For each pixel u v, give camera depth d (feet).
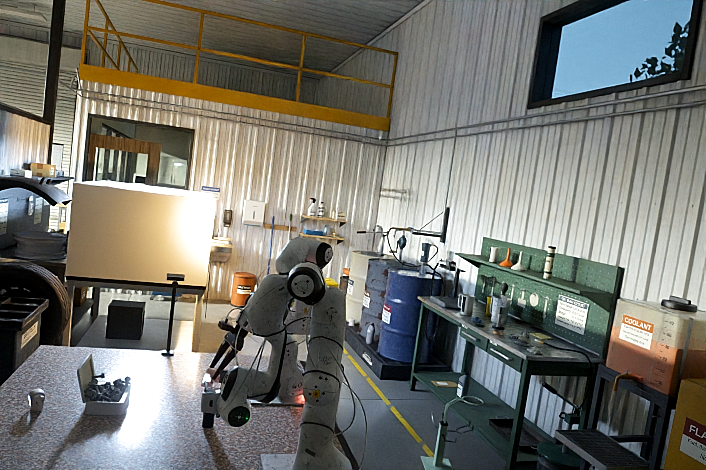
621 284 11.178
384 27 27.809
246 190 24.433
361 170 25.882
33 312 9.716
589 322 11.748
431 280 17.095
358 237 26.250
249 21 23.538
